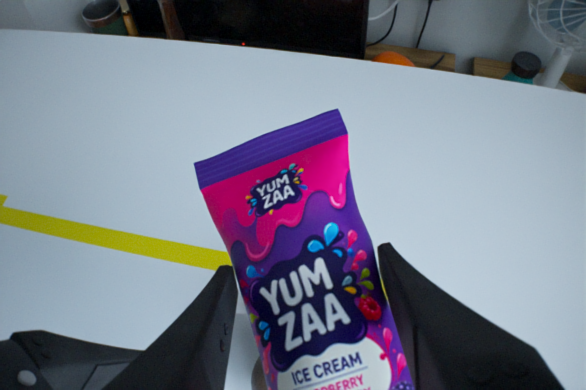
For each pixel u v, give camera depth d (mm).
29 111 522
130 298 386
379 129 471
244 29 1001
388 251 144
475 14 965
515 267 378
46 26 1023
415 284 119
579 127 457
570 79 982
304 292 136
